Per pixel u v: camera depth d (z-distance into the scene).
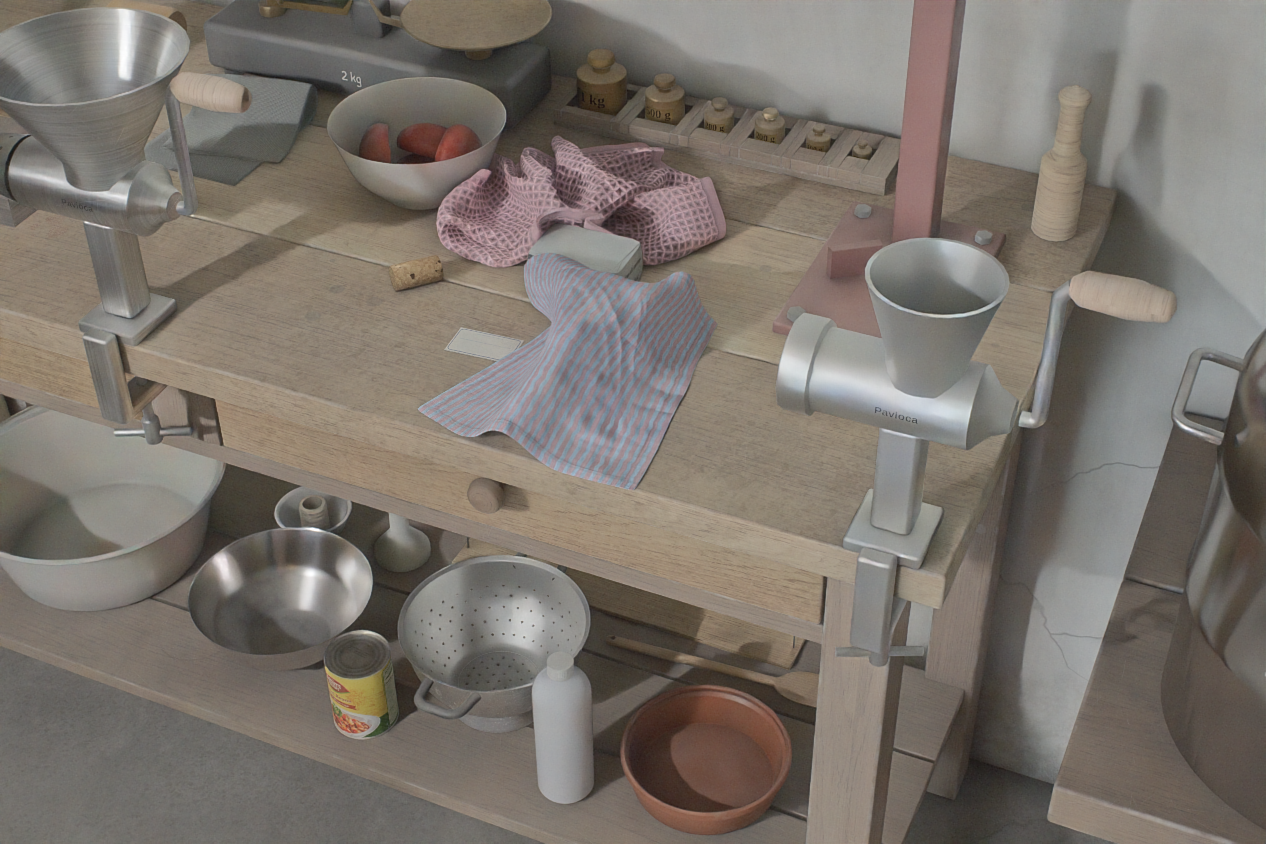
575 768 1.927
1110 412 1.876
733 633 2.161
